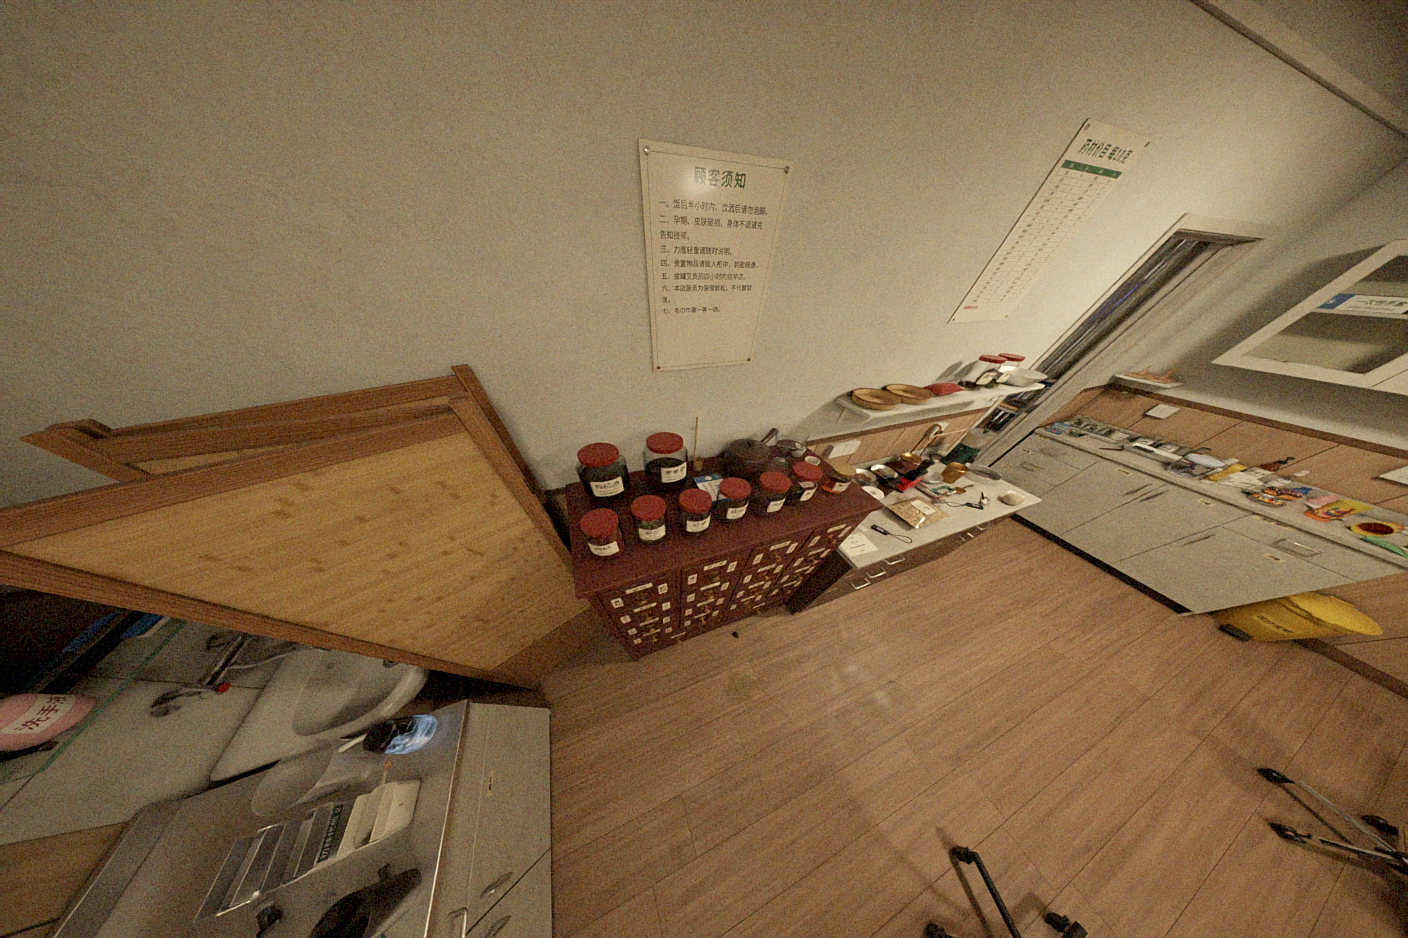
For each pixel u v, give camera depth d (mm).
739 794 1143
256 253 423
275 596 464
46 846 481
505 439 745
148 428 409
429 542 576
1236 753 1275
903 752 1253
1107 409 2065
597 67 404
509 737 926
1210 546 1613
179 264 408
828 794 1149
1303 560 1399
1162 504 1719
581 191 486
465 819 666
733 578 991
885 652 1572
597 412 811
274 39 322
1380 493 1395
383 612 608
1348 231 1323
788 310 776
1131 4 546
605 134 450
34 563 301
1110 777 1206
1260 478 1635
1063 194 792
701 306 688
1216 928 934
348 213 424
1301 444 1524
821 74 480
